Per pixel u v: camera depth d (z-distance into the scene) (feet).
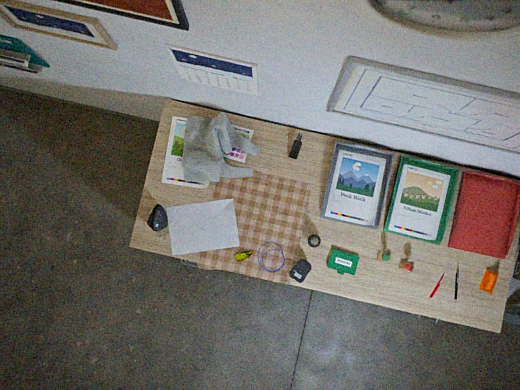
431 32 4.741
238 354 12.502
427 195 9.840
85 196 12.763
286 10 5.346
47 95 12.535
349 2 4.894
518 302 11.853
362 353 12.498
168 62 7.909
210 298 12.592
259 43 6.366
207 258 9.776
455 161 9.811
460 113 7.053
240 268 9.756
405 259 9.775
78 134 12.866
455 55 5.472
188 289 12.607
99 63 8.817
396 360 12.486
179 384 12.457
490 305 9.715
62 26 7.281
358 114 8.164
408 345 12.509
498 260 9.771
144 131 12.868
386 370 12.471
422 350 12.501
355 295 9.732
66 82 10.746
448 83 6.070
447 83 6.071
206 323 12.552
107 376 12.473
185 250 9.792
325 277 9.755
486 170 9.943
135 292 12.605
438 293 9.732
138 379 12.467
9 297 12.602
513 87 5.929
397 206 9.827
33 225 12.717
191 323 12.553
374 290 9.738
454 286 9.740
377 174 9.864
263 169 9.894
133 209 12.739
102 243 12.685
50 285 12.620
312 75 7.037
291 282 9.750
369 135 9.392
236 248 9.790
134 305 12.584
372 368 12.474
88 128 12.875
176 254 9.787
